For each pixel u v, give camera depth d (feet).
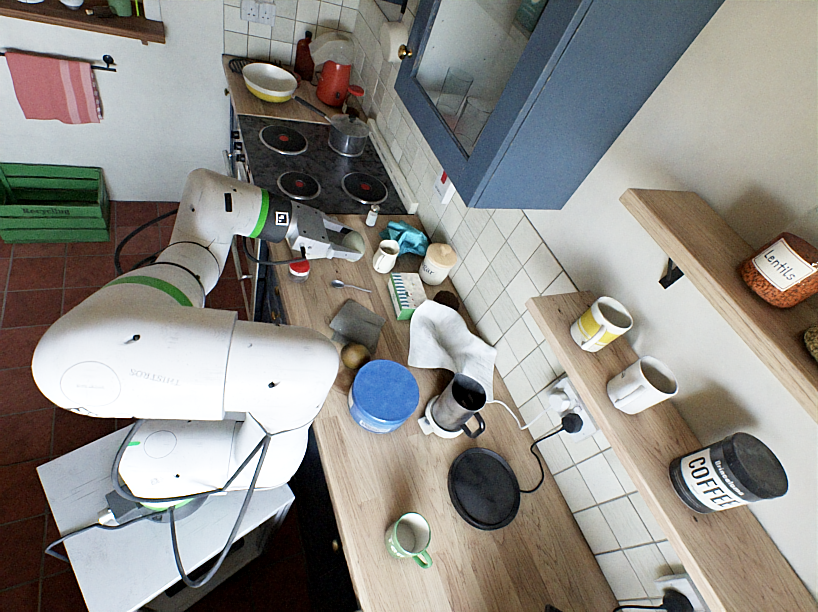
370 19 6.196
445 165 3.202
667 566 2.945
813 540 2.229
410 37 3.462
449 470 3.526
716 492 2.167
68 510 2.653
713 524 2.303
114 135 6.806
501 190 2.992
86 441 5.331
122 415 1.365
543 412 3.648
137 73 6.216
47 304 6.193
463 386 3.664
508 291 4.117
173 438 2.354
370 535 3.044
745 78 2.289
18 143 6.413
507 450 3.857
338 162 5.702
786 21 2.116
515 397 4.188
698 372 2.657
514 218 3.946
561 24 2.153
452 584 3.030
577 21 2.113
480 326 4.575
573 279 3.444
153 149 7.213
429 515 3.270
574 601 3.244
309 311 4.054
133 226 7.526
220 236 2.577
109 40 5.781
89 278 6.653
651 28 2.304
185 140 7.282
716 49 2.395
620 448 2.440
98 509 2.706
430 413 3.686
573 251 3.416
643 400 2.444
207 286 2.327
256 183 4.904
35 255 6.585
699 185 2.543
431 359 4.009
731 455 2.094
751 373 2.403
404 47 3.401
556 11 2.172
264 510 3.015
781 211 2.209
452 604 2.953
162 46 6.053
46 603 4.358
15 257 6.464
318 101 6.482
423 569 3.026
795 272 1.791
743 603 2.074
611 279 3.135
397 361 4.045
